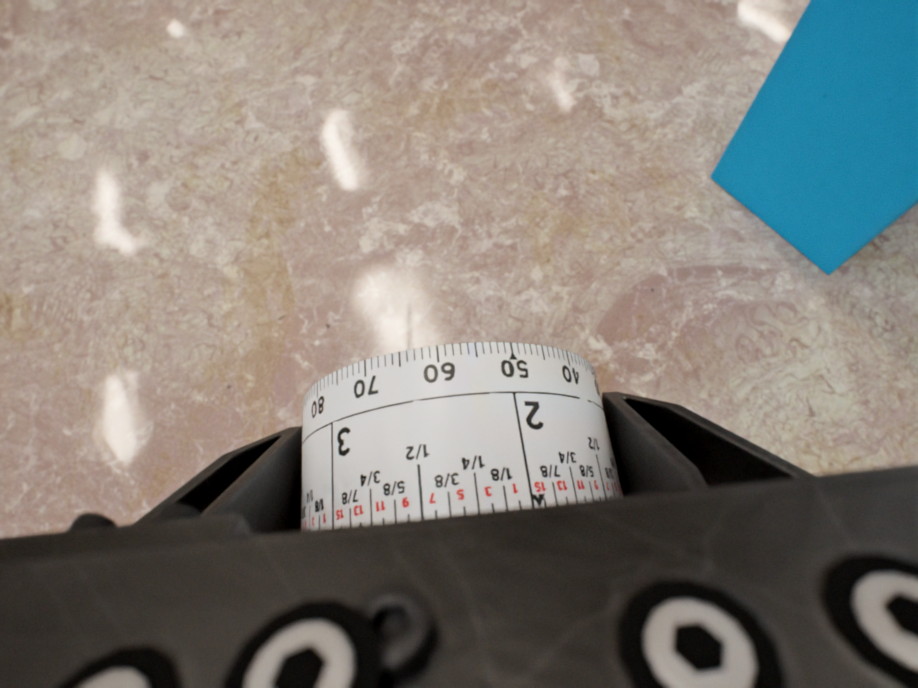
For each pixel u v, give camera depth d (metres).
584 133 0.260
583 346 0.215
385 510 0.073
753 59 0.274
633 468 0.088
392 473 0.075
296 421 0.209
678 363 0.210
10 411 0.217
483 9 0.300
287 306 0.230
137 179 0.264
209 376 0.219
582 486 0.079
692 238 0.233
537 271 0.230
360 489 0.076
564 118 0.264
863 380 0.203
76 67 0.300
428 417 0.077
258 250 0.243
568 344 0.216
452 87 0.277
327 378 0.088
